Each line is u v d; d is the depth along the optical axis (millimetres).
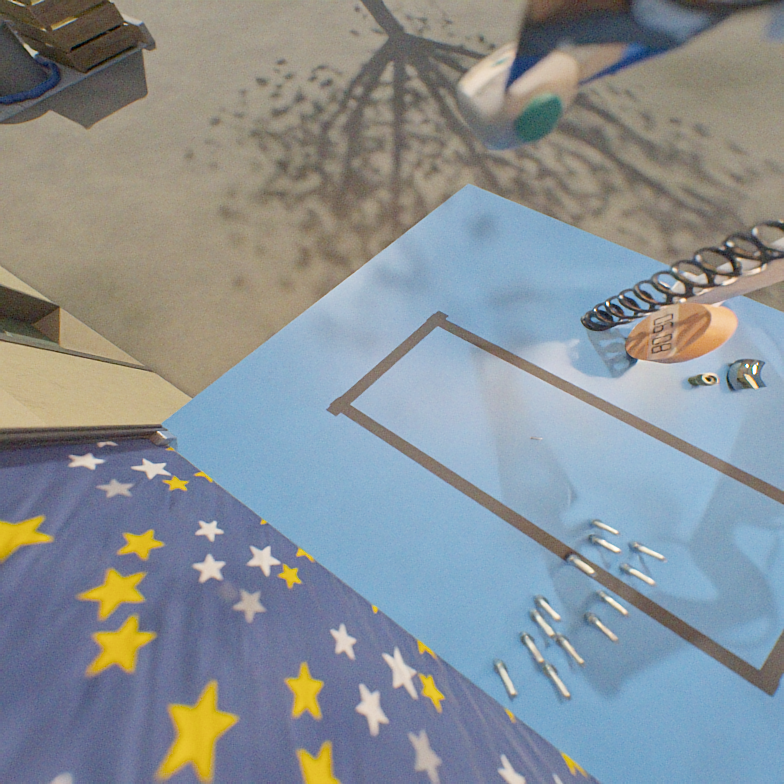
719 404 521
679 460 495
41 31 1924
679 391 531
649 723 395
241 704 230
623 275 610
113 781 162
